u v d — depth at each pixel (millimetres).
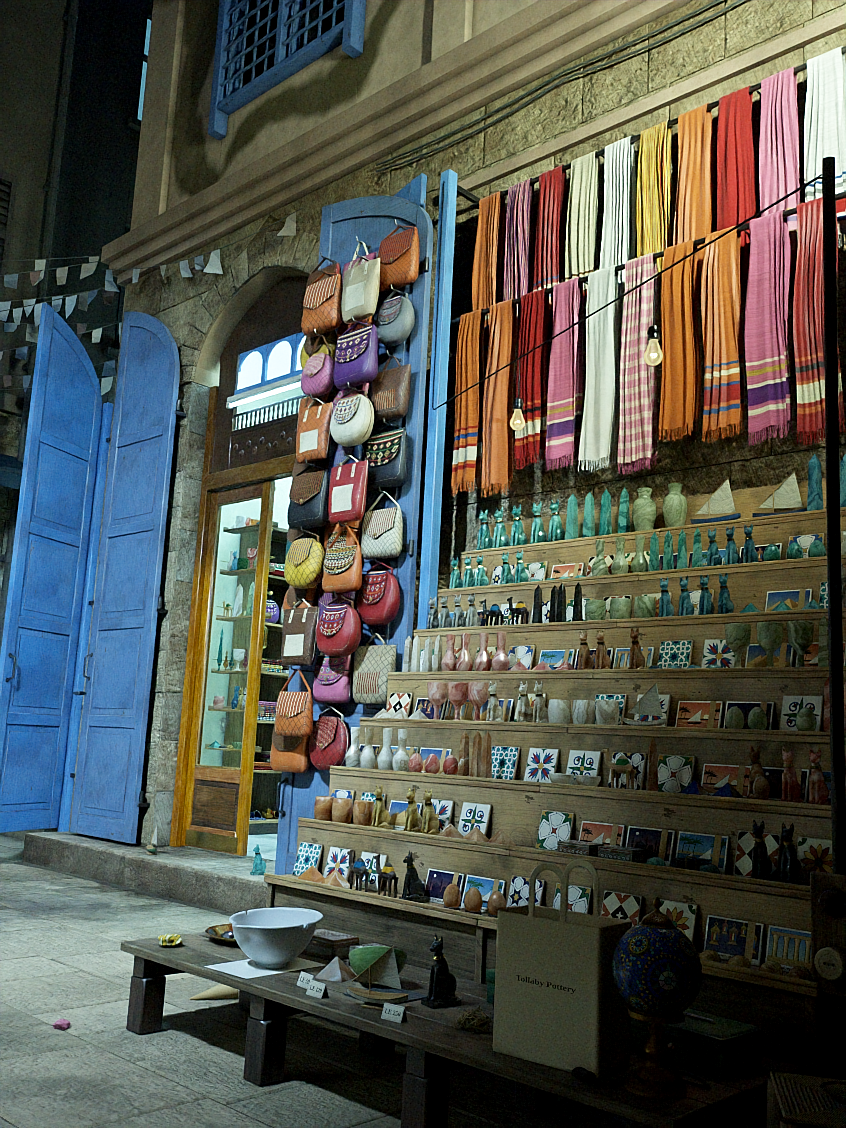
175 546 6738
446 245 4993
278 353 6594
